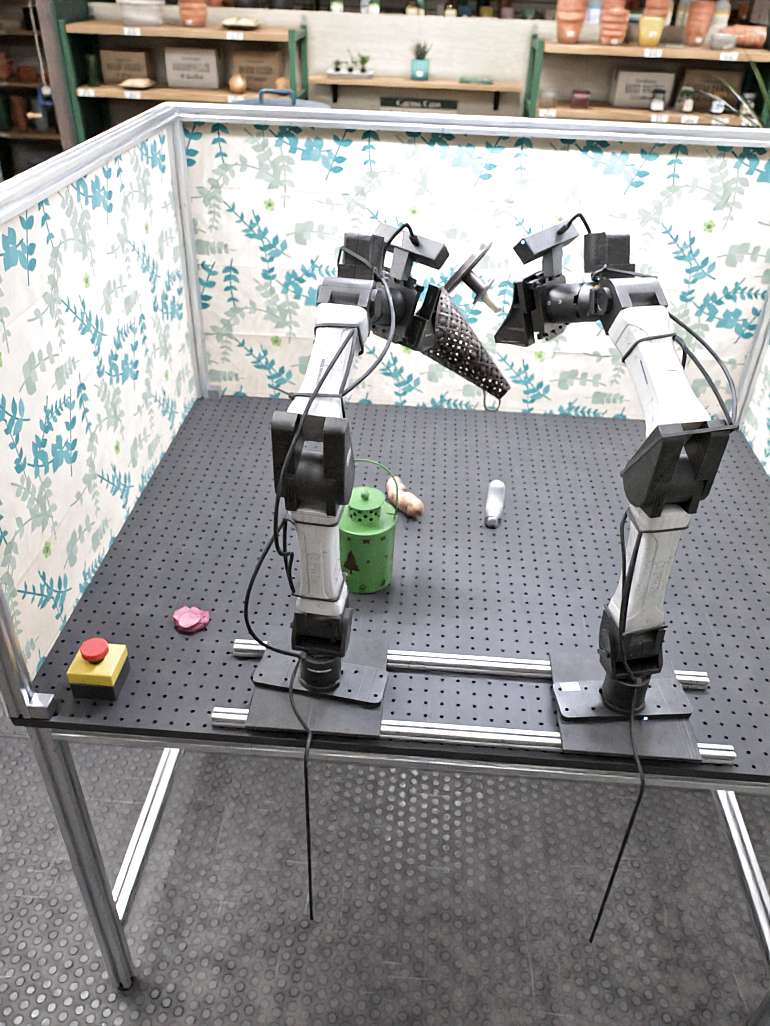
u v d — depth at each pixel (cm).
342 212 180.1
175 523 160.7
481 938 180.0
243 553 153.3
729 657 134.2
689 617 142.1
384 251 115.1
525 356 196.5
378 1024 164.9
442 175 174.2
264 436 190.7
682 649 135.4
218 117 168.0
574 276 184.6
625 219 176.8
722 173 170.2
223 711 118.7
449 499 170.9
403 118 165.7
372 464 181.7
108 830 199.2
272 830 200.6
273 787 210.9
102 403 145.6
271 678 122.2
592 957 177.3
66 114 434.4
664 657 133.7
